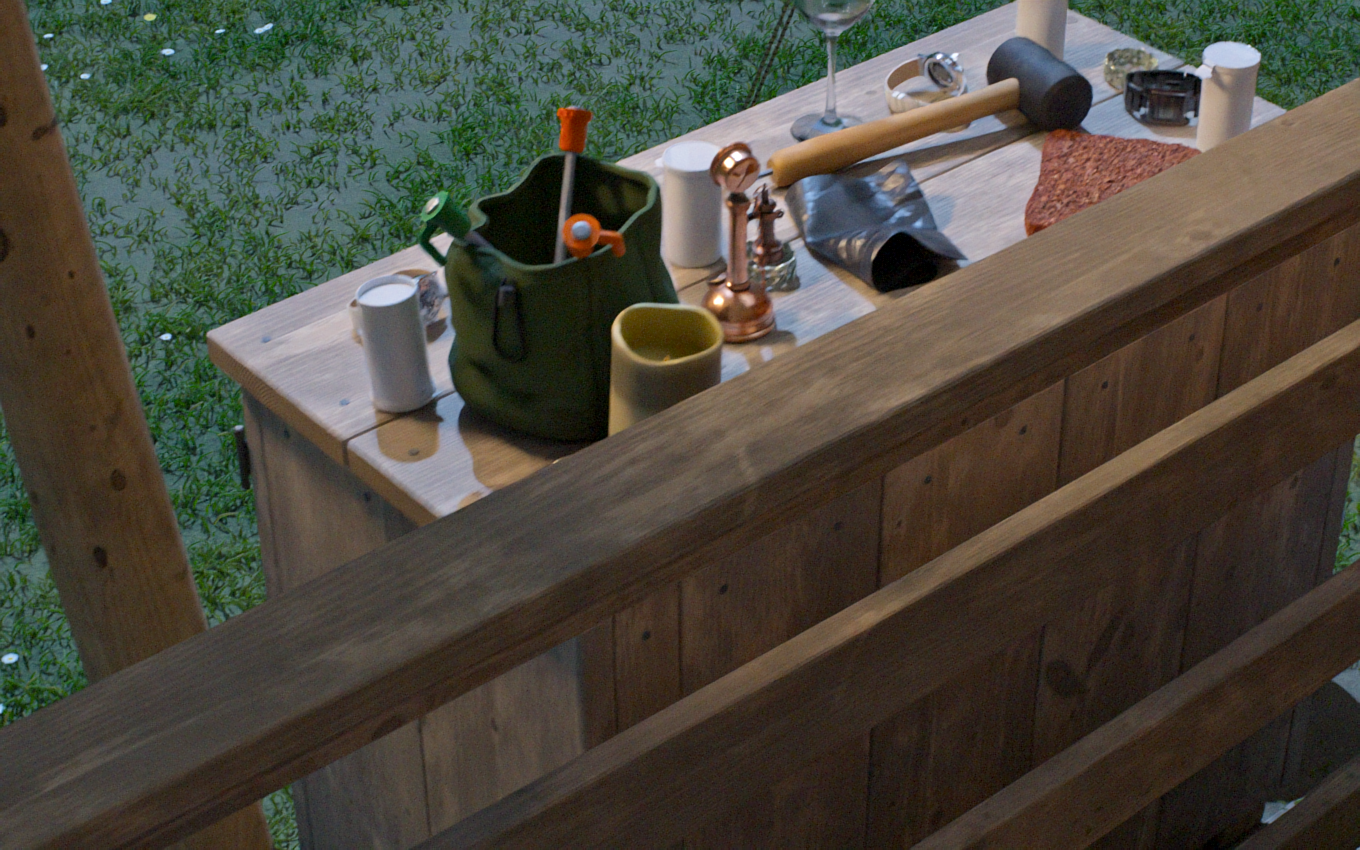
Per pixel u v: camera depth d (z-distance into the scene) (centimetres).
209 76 403.4
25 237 172.6
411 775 209.8
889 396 162.9
